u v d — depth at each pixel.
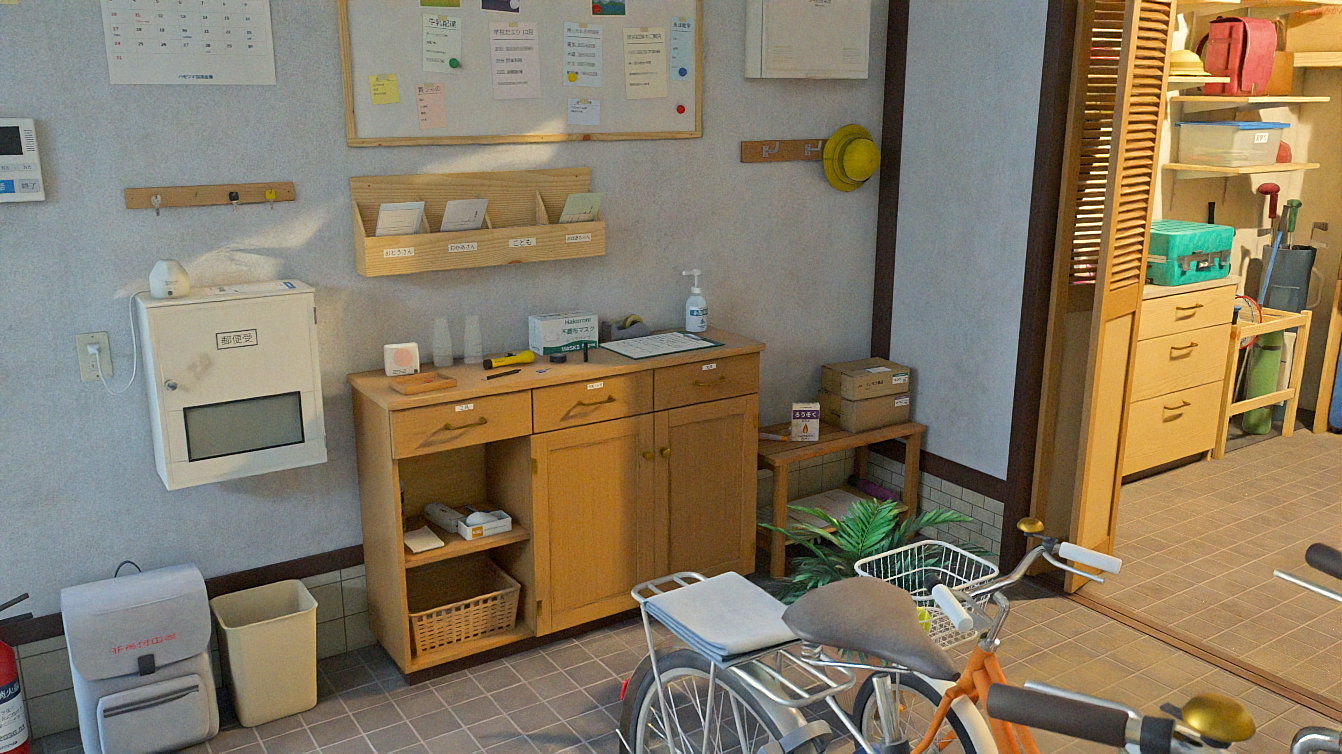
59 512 2.699
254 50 2.716
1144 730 0.880
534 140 3.181
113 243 2.637
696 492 3.401
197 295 2.656
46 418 2.637
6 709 2.592
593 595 3.263
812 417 3.739
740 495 3.507
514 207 3.197
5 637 2.680
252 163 2.775
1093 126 3.376
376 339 3.059
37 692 2.755
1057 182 3.406
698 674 1.906
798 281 3.888
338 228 2.932
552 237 3.193
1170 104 4.898
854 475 4.172
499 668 3.126
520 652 3.213
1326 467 4.828
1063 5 3.245
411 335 3.115
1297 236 5.616
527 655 3.198
